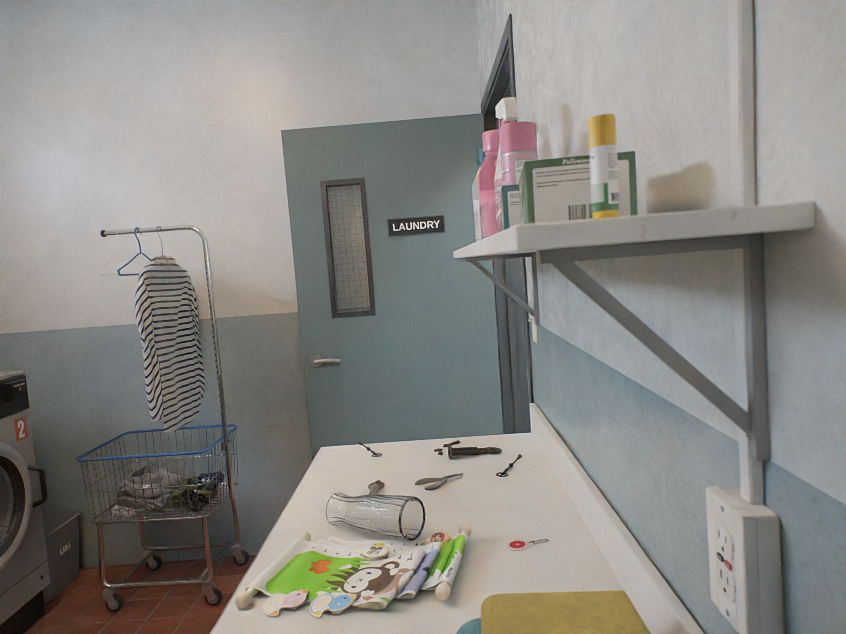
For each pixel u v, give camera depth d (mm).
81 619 2635
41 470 2541
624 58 849
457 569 1037
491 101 2530
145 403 3021
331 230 2928
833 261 442
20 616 2551
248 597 1002
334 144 2741
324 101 2874
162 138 2902
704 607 717
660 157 743
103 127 2902
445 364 2817
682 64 666
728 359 608
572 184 639
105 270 2964
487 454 1675
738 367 562
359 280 2948
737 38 526
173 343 2684
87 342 2998
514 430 2892
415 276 2784
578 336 1235
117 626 2557
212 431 3029
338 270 2946
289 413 3015
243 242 2941
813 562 496
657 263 777
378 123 2726
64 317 2988
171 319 2668
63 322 2991
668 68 703
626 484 983
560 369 1443
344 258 2940
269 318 2973
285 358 2990
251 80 2871
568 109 1185
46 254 2961
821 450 472
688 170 668
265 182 2913
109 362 3005
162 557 3093
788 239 494
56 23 2862
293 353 2987
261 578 1053
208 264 2674
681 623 734
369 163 2743
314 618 957
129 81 2880
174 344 2700
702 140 630
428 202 2751
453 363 2815
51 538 2794
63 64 2879
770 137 509
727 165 583
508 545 1138
